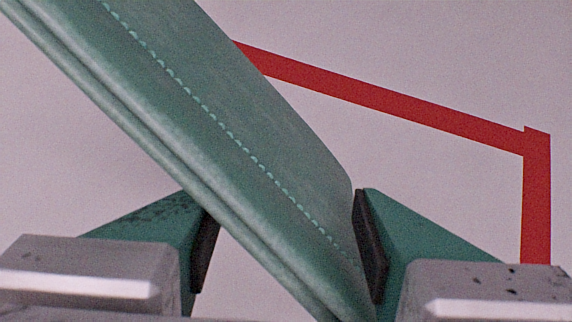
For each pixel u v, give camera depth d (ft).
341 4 1.458
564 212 1.208
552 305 0.184
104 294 0.181
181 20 0.388
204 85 0.331
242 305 0.984
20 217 1.005
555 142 1.316
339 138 1.219
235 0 1.402
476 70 1.405
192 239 0.262
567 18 1.589
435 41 1.438
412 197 1.166
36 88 1.163
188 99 0.290
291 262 0.262
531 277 0.202
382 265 0.257
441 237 0.263
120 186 1.072
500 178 1.230
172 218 0.266
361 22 1.433
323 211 0.356
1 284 0.181
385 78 1.339
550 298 0.188
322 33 1.388
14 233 0.987
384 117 1.273
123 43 0.264
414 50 1.408
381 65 1.361
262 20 1.379
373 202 0.318
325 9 1.438
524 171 1.251
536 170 1.258
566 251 1.154
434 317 0.183
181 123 0.254
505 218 1.175
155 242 0.211
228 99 0.351
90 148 1.106
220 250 1.033
